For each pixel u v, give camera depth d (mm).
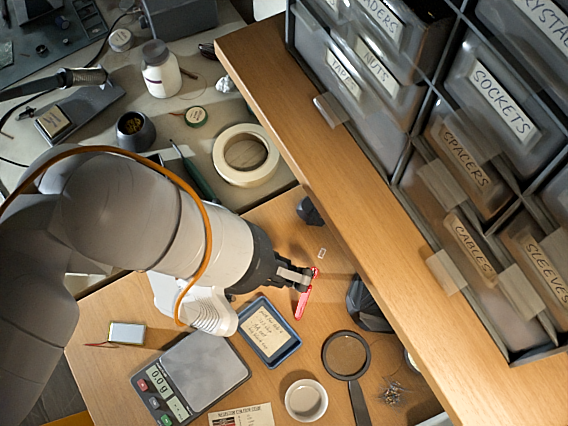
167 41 945
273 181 837
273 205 798
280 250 768
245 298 737
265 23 428
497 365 314
